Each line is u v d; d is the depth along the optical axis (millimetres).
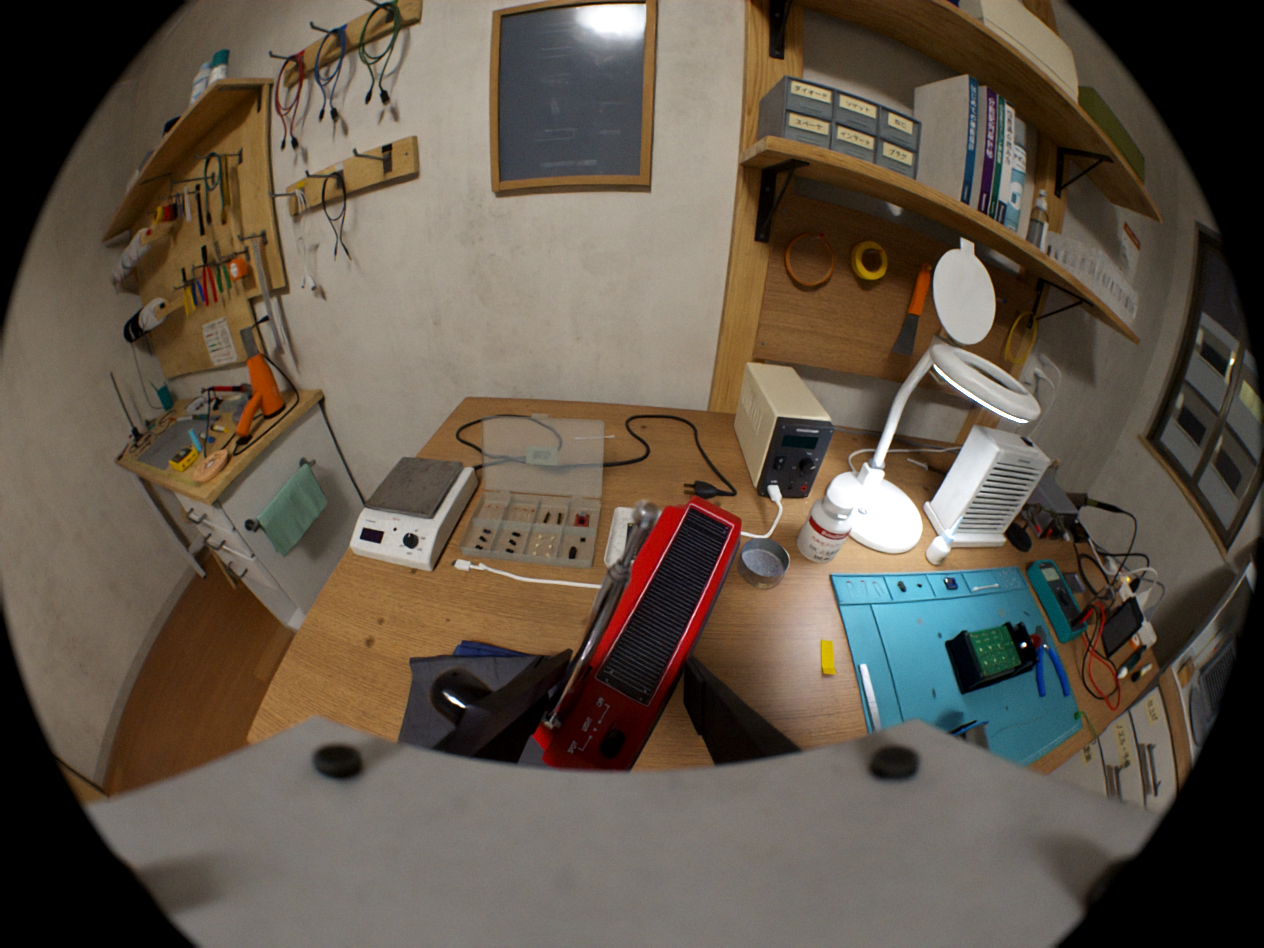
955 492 425
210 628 843
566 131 452
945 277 287
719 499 522
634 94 406
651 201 528
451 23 303
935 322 526
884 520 460
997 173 239
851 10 202
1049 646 272
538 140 462
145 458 537
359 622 339
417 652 324
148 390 710
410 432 872
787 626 365
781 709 293
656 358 706
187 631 784
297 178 461
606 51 356
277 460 683
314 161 445
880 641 336
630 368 724
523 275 623
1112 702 151
